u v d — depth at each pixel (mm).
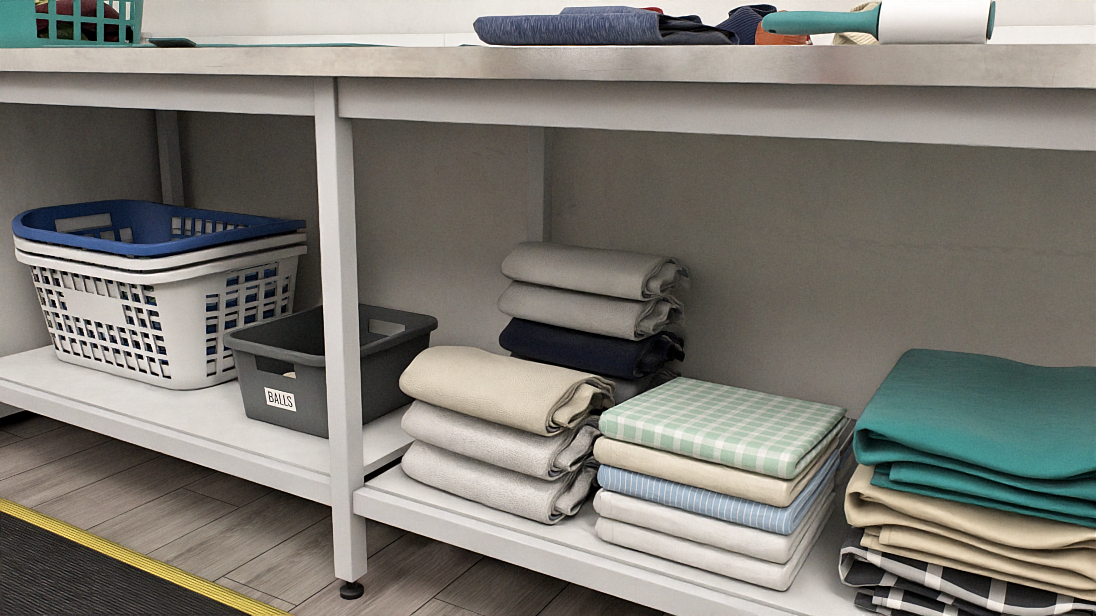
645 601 1239
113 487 1929
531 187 1913
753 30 1348
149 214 2344
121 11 1976
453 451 1448
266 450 1627
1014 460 1045
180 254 1812
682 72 1010
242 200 2469
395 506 1438
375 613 1491
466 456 1473
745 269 1802
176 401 1863
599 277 1590
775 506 1185
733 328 1839
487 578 1602
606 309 1600
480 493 1414
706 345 1876
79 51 1519
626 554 1289
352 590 1535
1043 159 1508
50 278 2003
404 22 2087
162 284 1831
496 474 1419
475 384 1407
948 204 1594
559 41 1105
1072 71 828
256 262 1933
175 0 2441
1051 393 1215
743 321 1826
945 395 1208
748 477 1184
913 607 1125
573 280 1618
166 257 1803
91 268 1882
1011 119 905
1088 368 1305
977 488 1060
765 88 1019
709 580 1225
